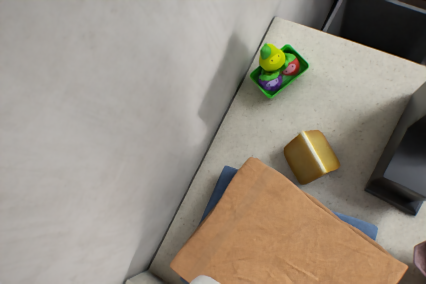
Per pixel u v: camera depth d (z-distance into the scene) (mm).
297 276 523
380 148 638
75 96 302
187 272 566
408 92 641
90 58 298
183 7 400
